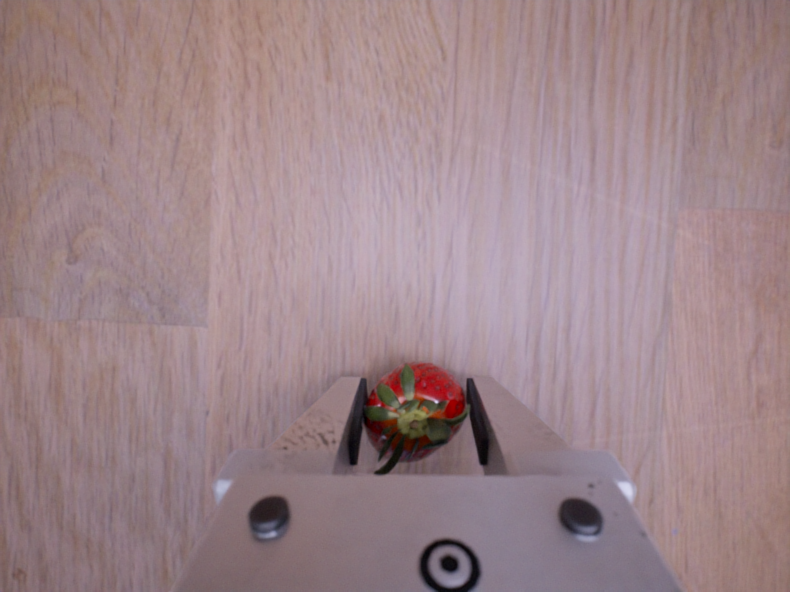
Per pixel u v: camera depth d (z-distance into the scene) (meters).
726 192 0.156
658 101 0.156
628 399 0.161
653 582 0.053
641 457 0.162
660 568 0.054
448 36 0.157
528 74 0.157
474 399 0.129
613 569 0.054
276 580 0.054
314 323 0.164
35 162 0.166
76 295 0.167
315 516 0.063
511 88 0.157
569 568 0.055
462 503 0.065
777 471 0.160
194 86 0.162
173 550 0.171
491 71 0.157
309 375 0.165
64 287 0.167
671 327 0.159
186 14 0.161
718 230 0.157
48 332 0.169
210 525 0.062
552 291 0.160
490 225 0.160
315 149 0.161
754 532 0.162
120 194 0.165
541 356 0.162
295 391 0.166
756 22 0.153
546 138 0.158
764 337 0.158
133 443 0.169
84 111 0.164
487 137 0.158
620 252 0.159
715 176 0.156
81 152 0.165
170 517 0.170
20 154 0.166
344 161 0.161
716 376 0.159
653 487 0.162
